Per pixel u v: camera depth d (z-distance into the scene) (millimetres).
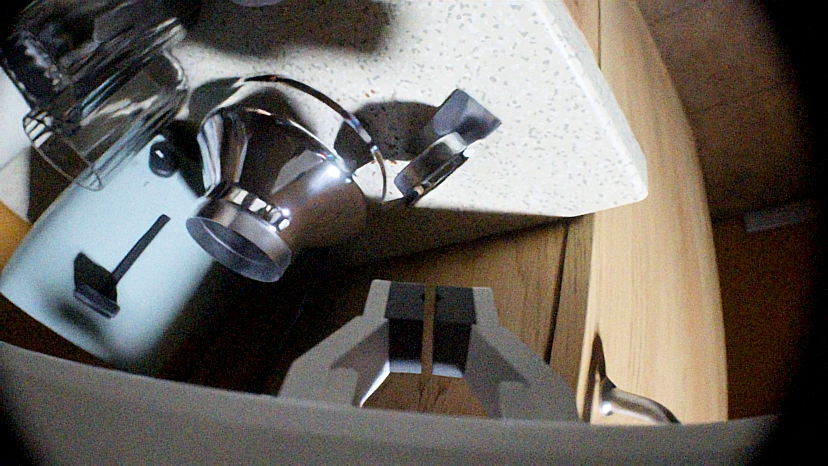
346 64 215
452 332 88
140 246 285
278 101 226
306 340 388
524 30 165
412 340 90
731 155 1028
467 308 91
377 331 84
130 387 58
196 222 251
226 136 228
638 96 459
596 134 192
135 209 290
